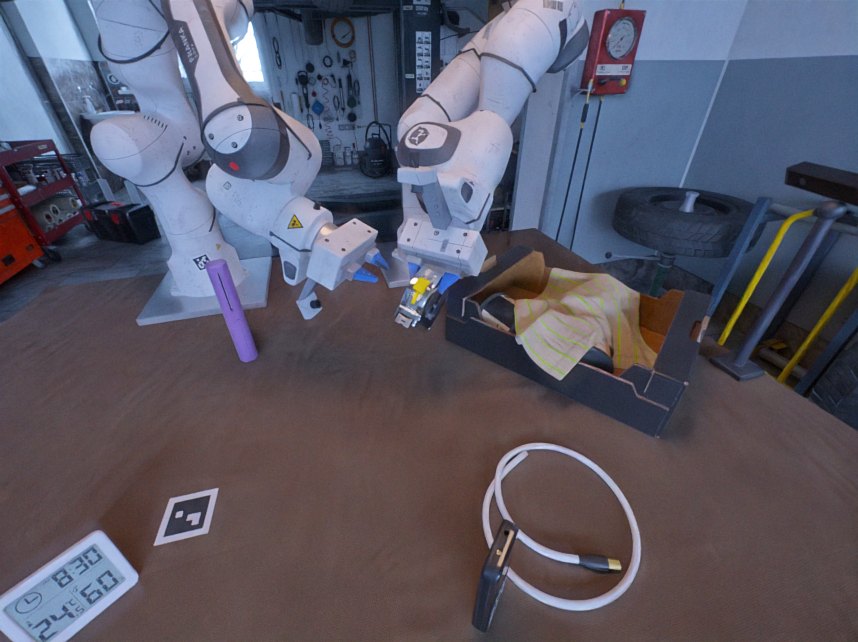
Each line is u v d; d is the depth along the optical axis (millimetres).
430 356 708
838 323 1659
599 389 566
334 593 385
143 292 931
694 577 394
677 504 461
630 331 679
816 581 390
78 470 509
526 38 560
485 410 593
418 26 2931
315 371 675
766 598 377
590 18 1628
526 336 595
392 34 5500
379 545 424
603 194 2148
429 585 390
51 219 2981
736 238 1551
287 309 857
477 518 448
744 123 1885
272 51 5190
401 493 476
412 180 427
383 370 676
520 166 2264
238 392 632
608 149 2001
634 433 552
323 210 536
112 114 4336
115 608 375
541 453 525
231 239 3279
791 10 1637
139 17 601
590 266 1033
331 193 4619
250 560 412
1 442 549
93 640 354
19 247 2617
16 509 463
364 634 356
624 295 733
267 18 4991
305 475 499
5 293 2527
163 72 658
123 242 3280
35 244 2766
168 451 533
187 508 462
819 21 1557
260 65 5340
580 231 2245
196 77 425
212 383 651
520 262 887
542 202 2100
